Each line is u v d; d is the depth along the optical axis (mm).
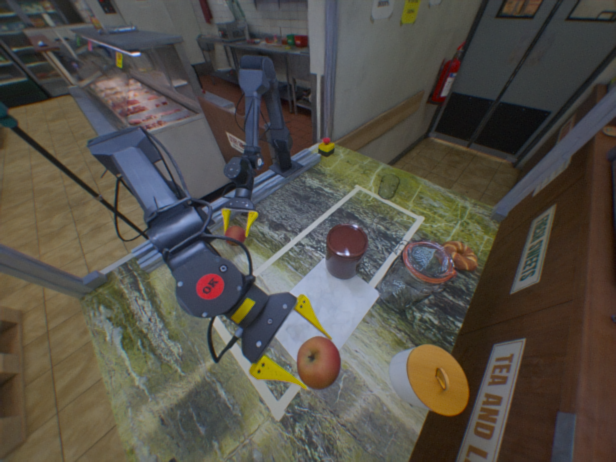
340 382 445
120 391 444
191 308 173
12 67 4522
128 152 302
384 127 1707
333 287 590
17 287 1546
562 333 534
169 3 4521
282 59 3864
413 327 514
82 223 1985
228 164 585
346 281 601
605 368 420
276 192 882
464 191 2133
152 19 4407
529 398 500
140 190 264
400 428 394
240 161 580
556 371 483
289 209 810
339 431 394
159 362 479
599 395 392
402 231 719
